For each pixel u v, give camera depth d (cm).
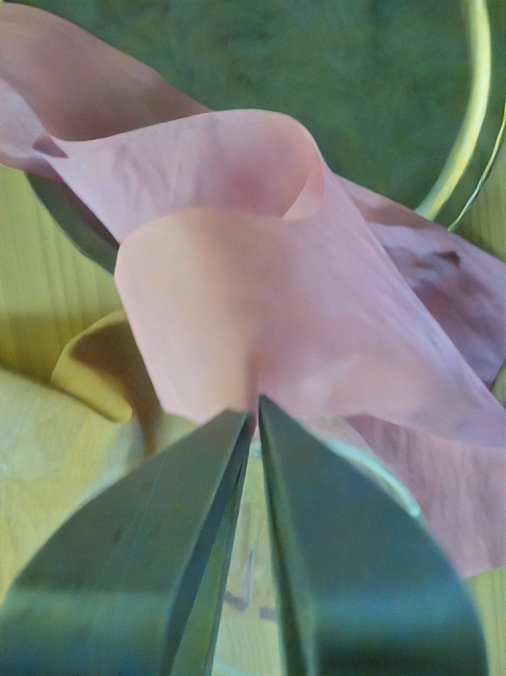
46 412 26.1
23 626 5.7
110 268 29.4
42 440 25.9
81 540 6.8
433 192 29.9
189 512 7.6
